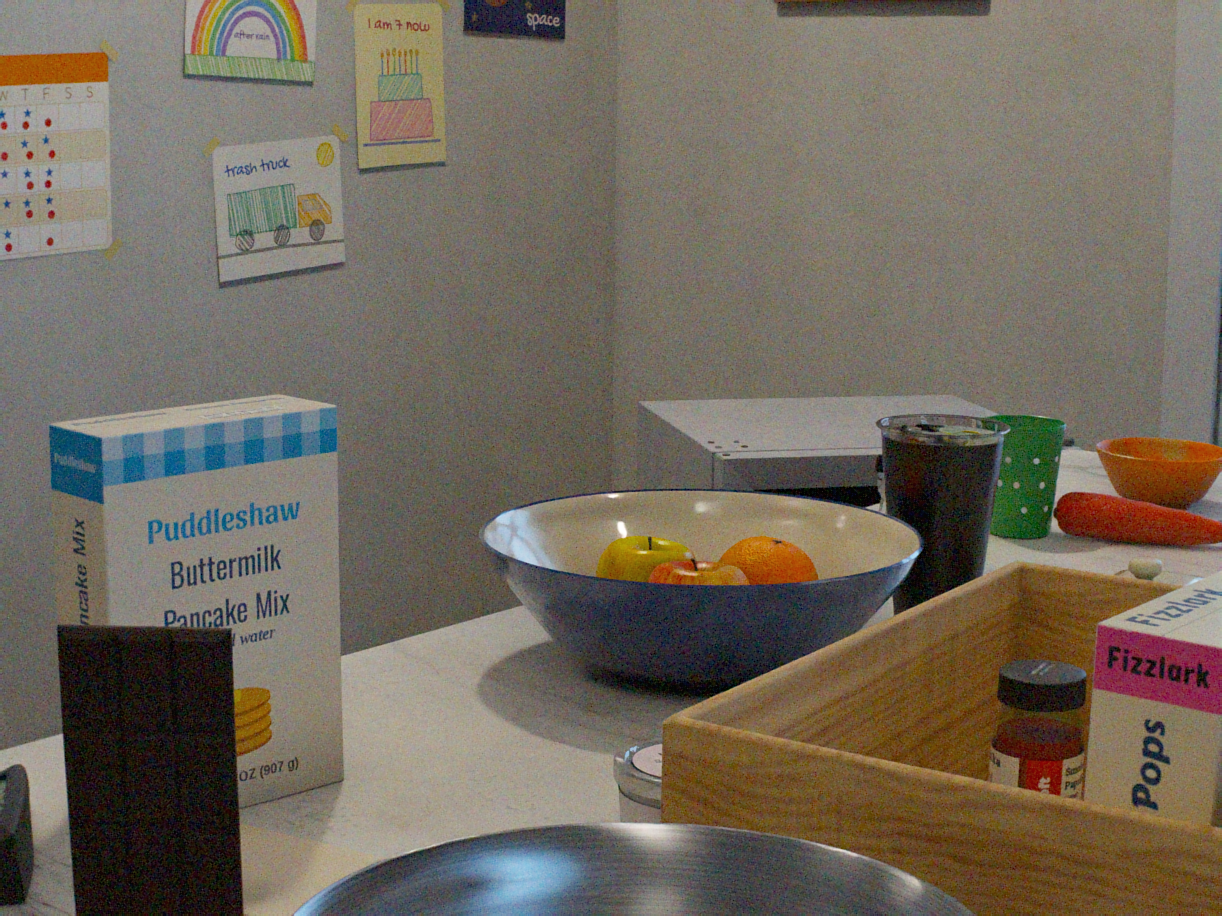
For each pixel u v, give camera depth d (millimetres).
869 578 1272
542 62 3779
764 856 760
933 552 1448
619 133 3972
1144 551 1742
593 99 3908
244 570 1075
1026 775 966
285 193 3323
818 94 3673
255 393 3332
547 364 3904
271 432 1075
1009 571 1116
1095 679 817
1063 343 3436
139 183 3084
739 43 3765
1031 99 3406
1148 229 3306
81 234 3010
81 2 2947
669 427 2728
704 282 3894
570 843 768
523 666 1379
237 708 1084
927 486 1436
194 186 3171
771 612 1248
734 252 3840
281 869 1005
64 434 1026
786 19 3692
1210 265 3225
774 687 908
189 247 3180
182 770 820
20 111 2889
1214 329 3237
